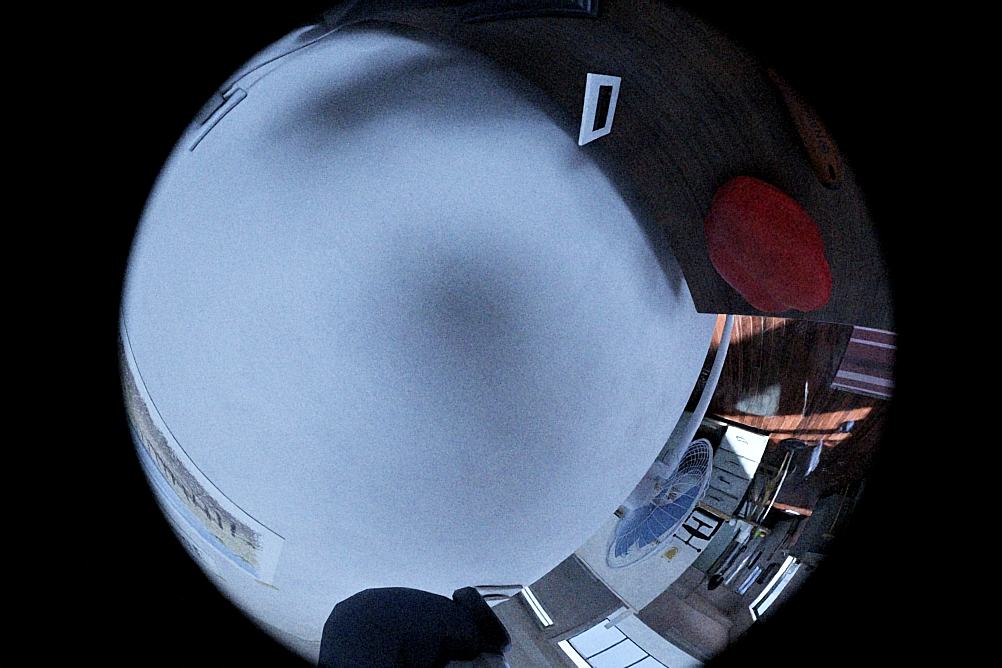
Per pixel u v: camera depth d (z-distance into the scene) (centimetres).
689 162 8.2
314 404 8.9
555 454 15.7
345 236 8.8
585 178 14.3
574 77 7.0
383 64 5.7
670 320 20.5
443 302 11.4
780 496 97.9
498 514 14.3
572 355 15.1
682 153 8.0
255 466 6.6
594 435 17.2
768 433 89.4
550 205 13.3
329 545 8.6
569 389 15.3
